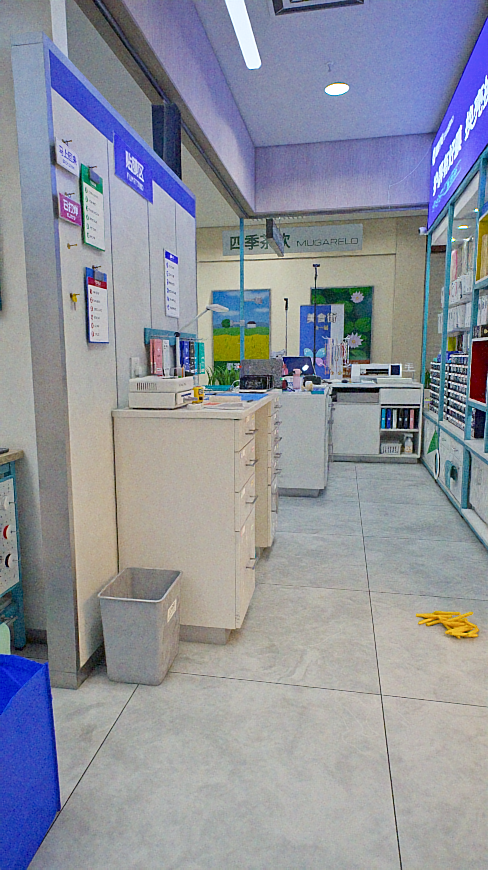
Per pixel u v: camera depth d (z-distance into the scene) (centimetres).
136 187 225.8
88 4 233.4
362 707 174.3
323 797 139.5
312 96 458.2
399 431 597.2
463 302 486.2
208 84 376.3
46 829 130.1
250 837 128.3
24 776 120.7
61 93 166.4
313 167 560.2
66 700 178.9
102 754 154.8
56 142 161.4
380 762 151.2
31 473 204.2
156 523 209.5
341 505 404.2
